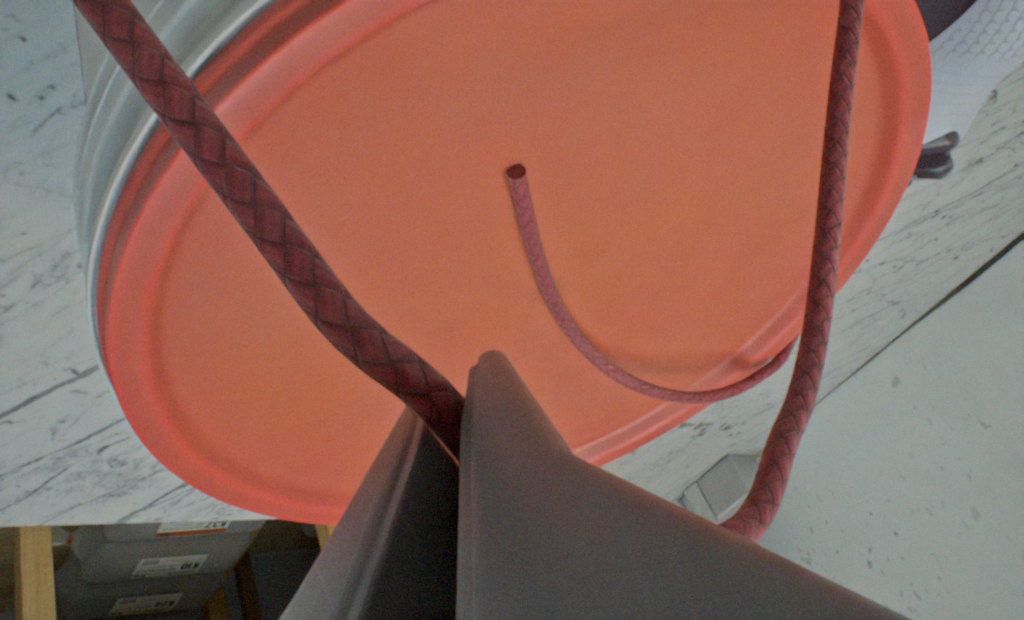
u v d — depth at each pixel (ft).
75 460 1.335
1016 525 1.871
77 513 1.442
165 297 0.504
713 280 0.710
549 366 0.719
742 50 0.523
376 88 0.448
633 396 0.815
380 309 0.585
